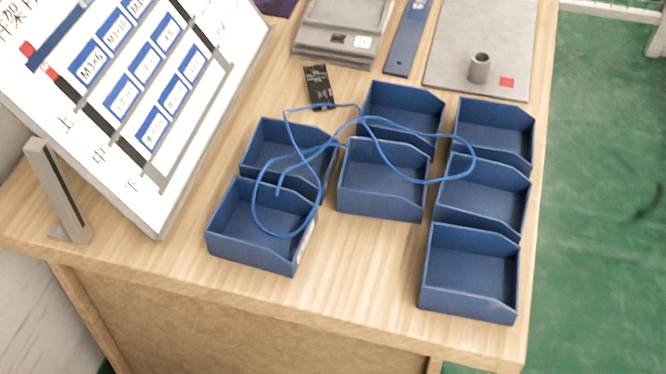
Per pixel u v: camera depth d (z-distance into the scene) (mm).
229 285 783
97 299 1052
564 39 2214
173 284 803
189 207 856
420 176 887
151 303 1008
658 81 2082
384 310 762
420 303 753
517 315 728
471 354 736
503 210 851
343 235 829
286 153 913
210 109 923
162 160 835
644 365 1481
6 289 971
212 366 1142
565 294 1595
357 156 895
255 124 952
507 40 1066
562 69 2117
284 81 1011
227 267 799
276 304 770
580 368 1476
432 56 1040
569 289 1604
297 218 842
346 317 756
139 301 1014
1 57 678
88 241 818
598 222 1732
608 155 1882
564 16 2294
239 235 825
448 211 801
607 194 1792
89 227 814
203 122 907
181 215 848
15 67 689
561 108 2004
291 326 938
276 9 1121
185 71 894
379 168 896
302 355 1005
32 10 716
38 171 711
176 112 868
